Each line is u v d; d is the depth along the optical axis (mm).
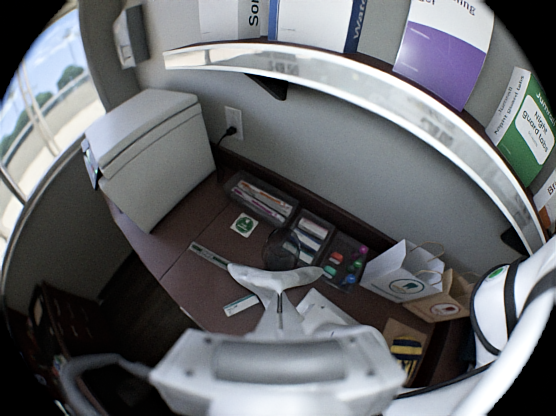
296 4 104
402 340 349
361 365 63
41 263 388
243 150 605
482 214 219
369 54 198
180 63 186
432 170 269
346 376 55
